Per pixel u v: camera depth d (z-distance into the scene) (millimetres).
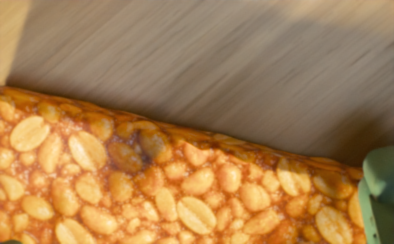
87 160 212
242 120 223
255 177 210
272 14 218
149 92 223
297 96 221
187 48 220
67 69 223
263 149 215
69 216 214
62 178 213
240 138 223
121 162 211
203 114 223
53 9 221
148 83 222
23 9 221
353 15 217
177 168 211
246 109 222
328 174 210
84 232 215
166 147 210
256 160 210
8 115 211
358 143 222
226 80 221
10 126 212
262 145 221
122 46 221
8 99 211
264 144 223
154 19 220
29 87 224
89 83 223
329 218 210
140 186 212
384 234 167
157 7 219
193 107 223
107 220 214
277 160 210
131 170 212
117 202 213
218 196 212
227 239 213
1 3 221
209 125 223
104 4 220
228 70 221
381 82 219
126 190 212
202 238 213
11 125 211
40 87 224
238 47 220
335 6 217
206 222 213
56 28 221
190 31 220
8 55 223
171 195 212
